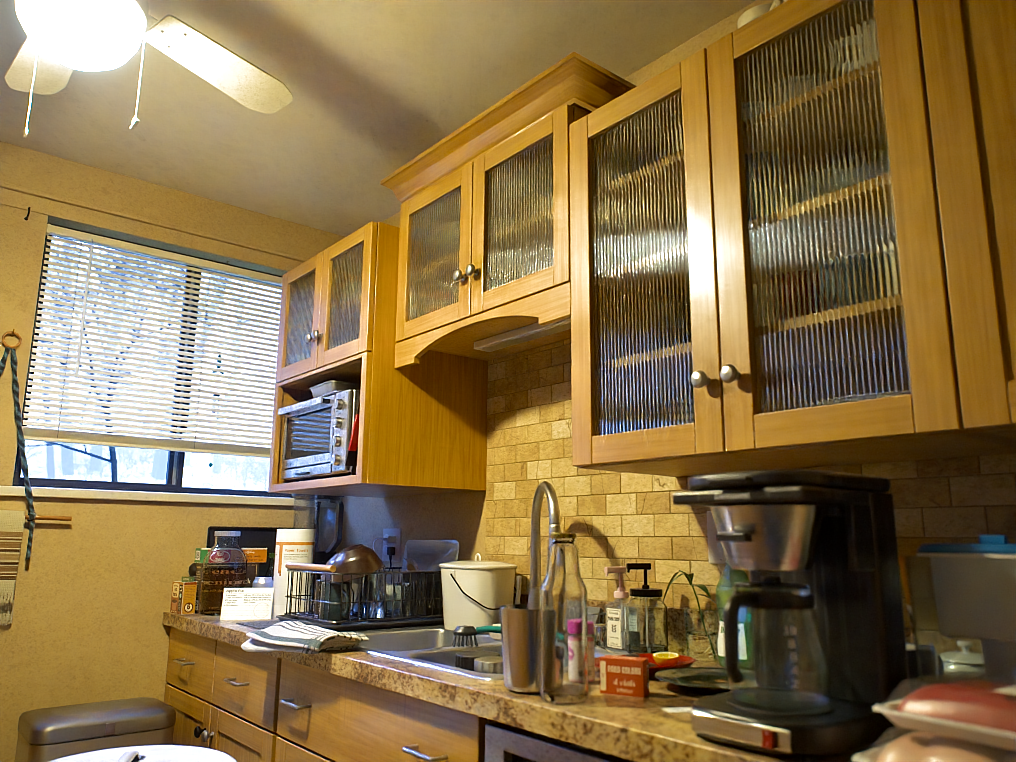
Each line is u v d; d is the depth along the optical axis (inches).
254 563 108.43
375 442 85.70
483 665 59.22
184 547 107.31
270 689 78.24
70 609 97.56
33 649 94.46
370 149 101.68
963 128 43.56
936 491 54.85
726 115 56.57
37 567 95.97
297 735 72.53
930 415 42.89
